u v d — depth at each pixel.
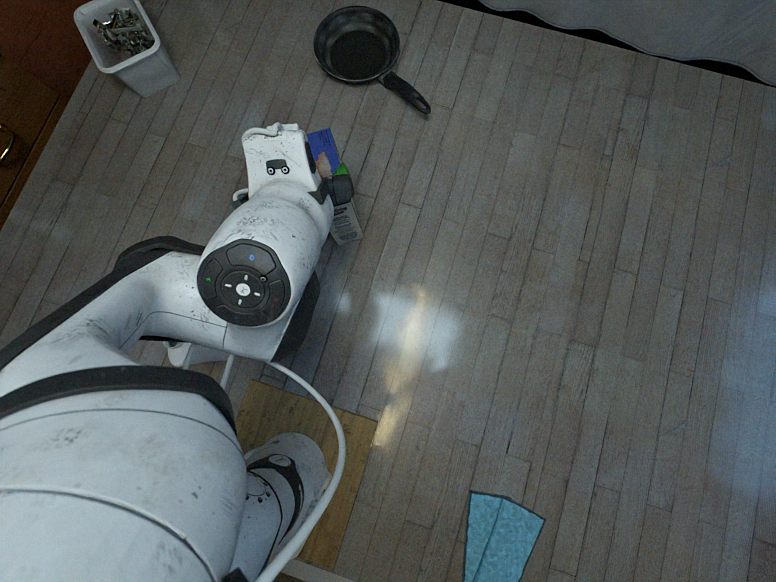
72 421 0.123
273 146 0.337
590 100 0.788
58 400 0.134
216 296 0.252
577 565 0.629
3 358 0.162
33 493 0.097
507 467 0.658
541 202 0.748
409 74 0.803
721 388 0.679
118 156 0.774
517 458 0.660
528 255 0.728
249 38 0.823
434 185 0.756
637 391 0.679
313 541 0.629
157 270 0.291
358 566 0.631
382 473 0.658
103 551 0.093
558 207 0.745
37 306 0.718
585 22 0.803
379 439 0.668
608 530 0.638
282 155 0.339
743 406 0.673
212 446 0.144
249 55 0.816
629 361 0.689
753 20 0.704
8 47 1.098
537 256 0.727
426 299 0.714
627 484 0.651
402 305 0.712
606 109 0.784
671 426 0.668
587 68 0.802
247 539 0.298
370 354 0.696
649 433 0.666
